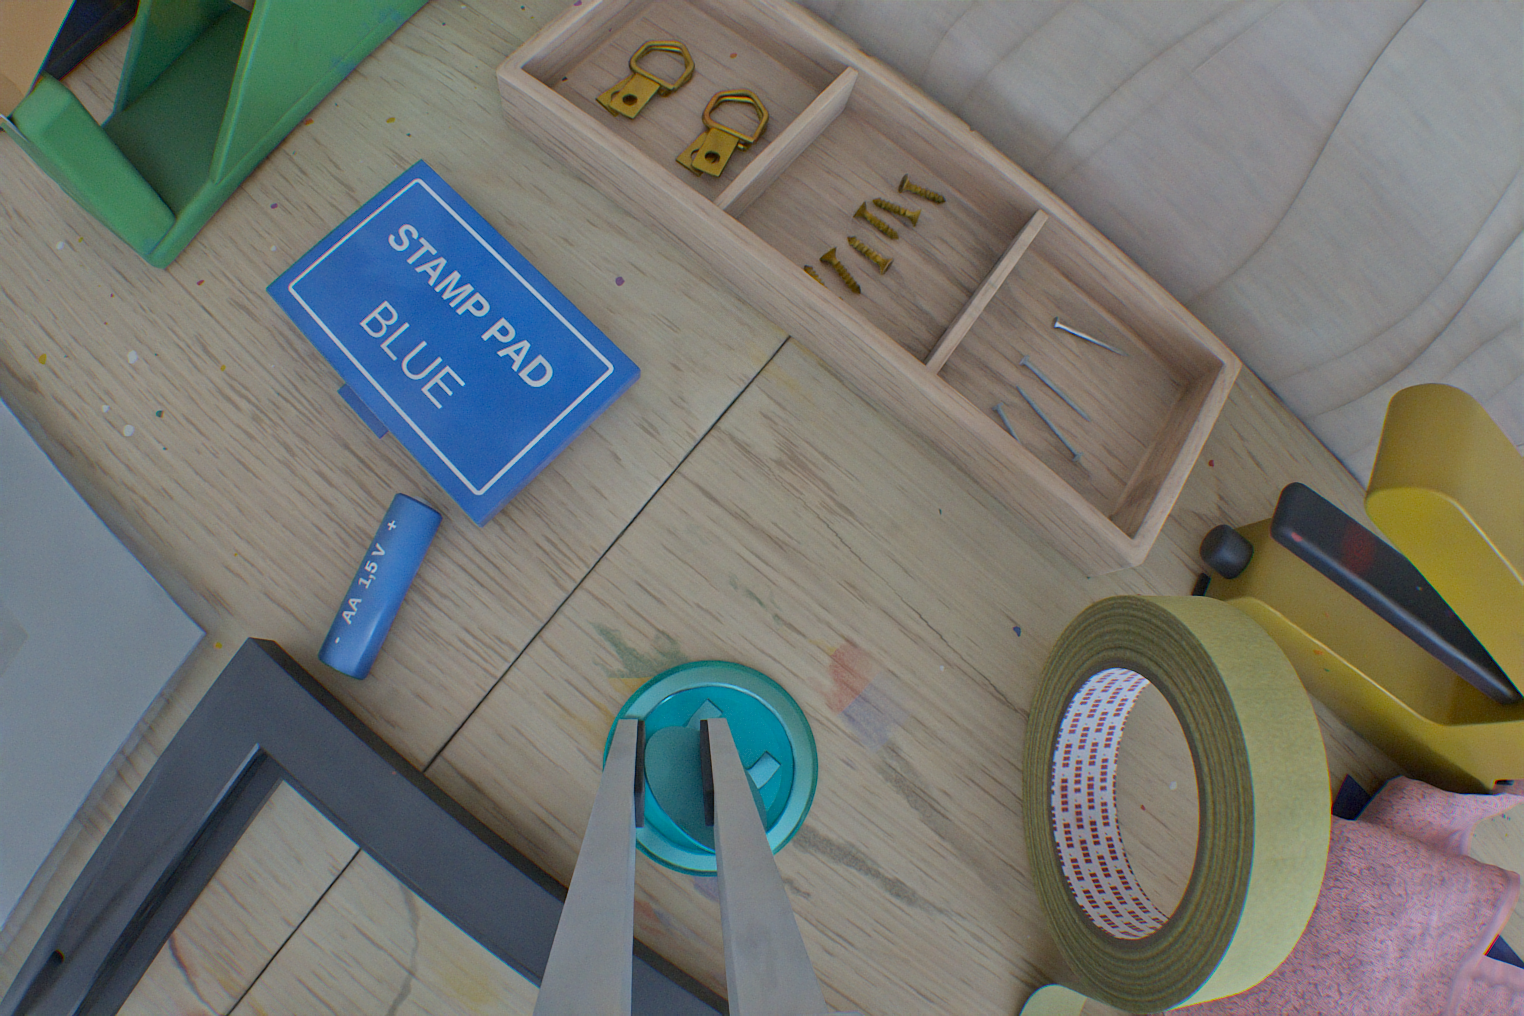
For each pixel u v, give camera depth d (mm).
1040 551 249
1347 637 221
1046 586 247
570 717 221
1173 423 253
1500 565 143
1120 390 260
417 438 217
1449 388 150
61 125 158
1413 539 157
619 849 155
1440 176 173
